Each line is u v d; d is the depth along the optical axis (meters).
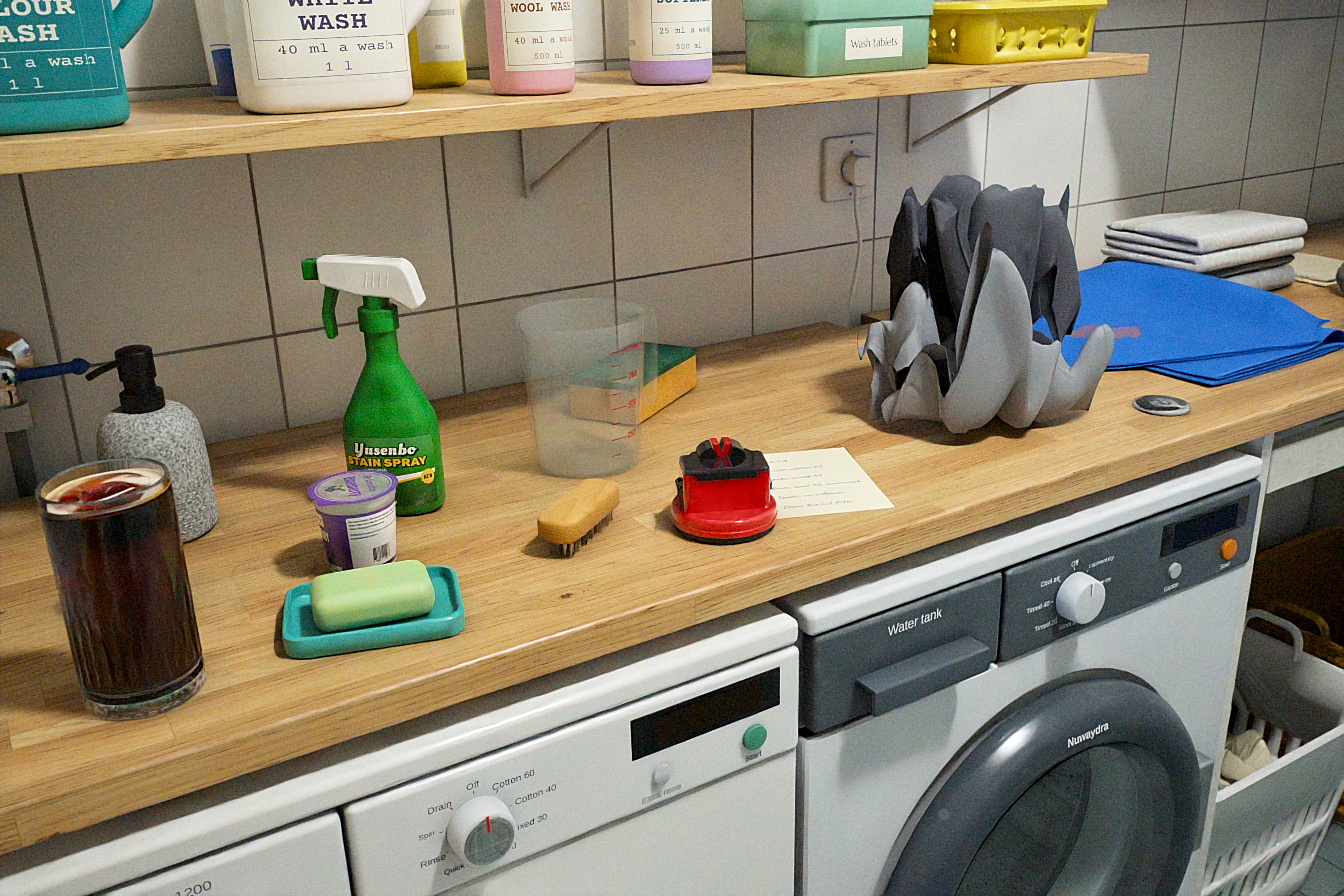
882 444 1.184
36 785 0.703
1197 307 1.535
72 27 0.843
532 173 1.333
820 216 1.569
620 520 1.031
